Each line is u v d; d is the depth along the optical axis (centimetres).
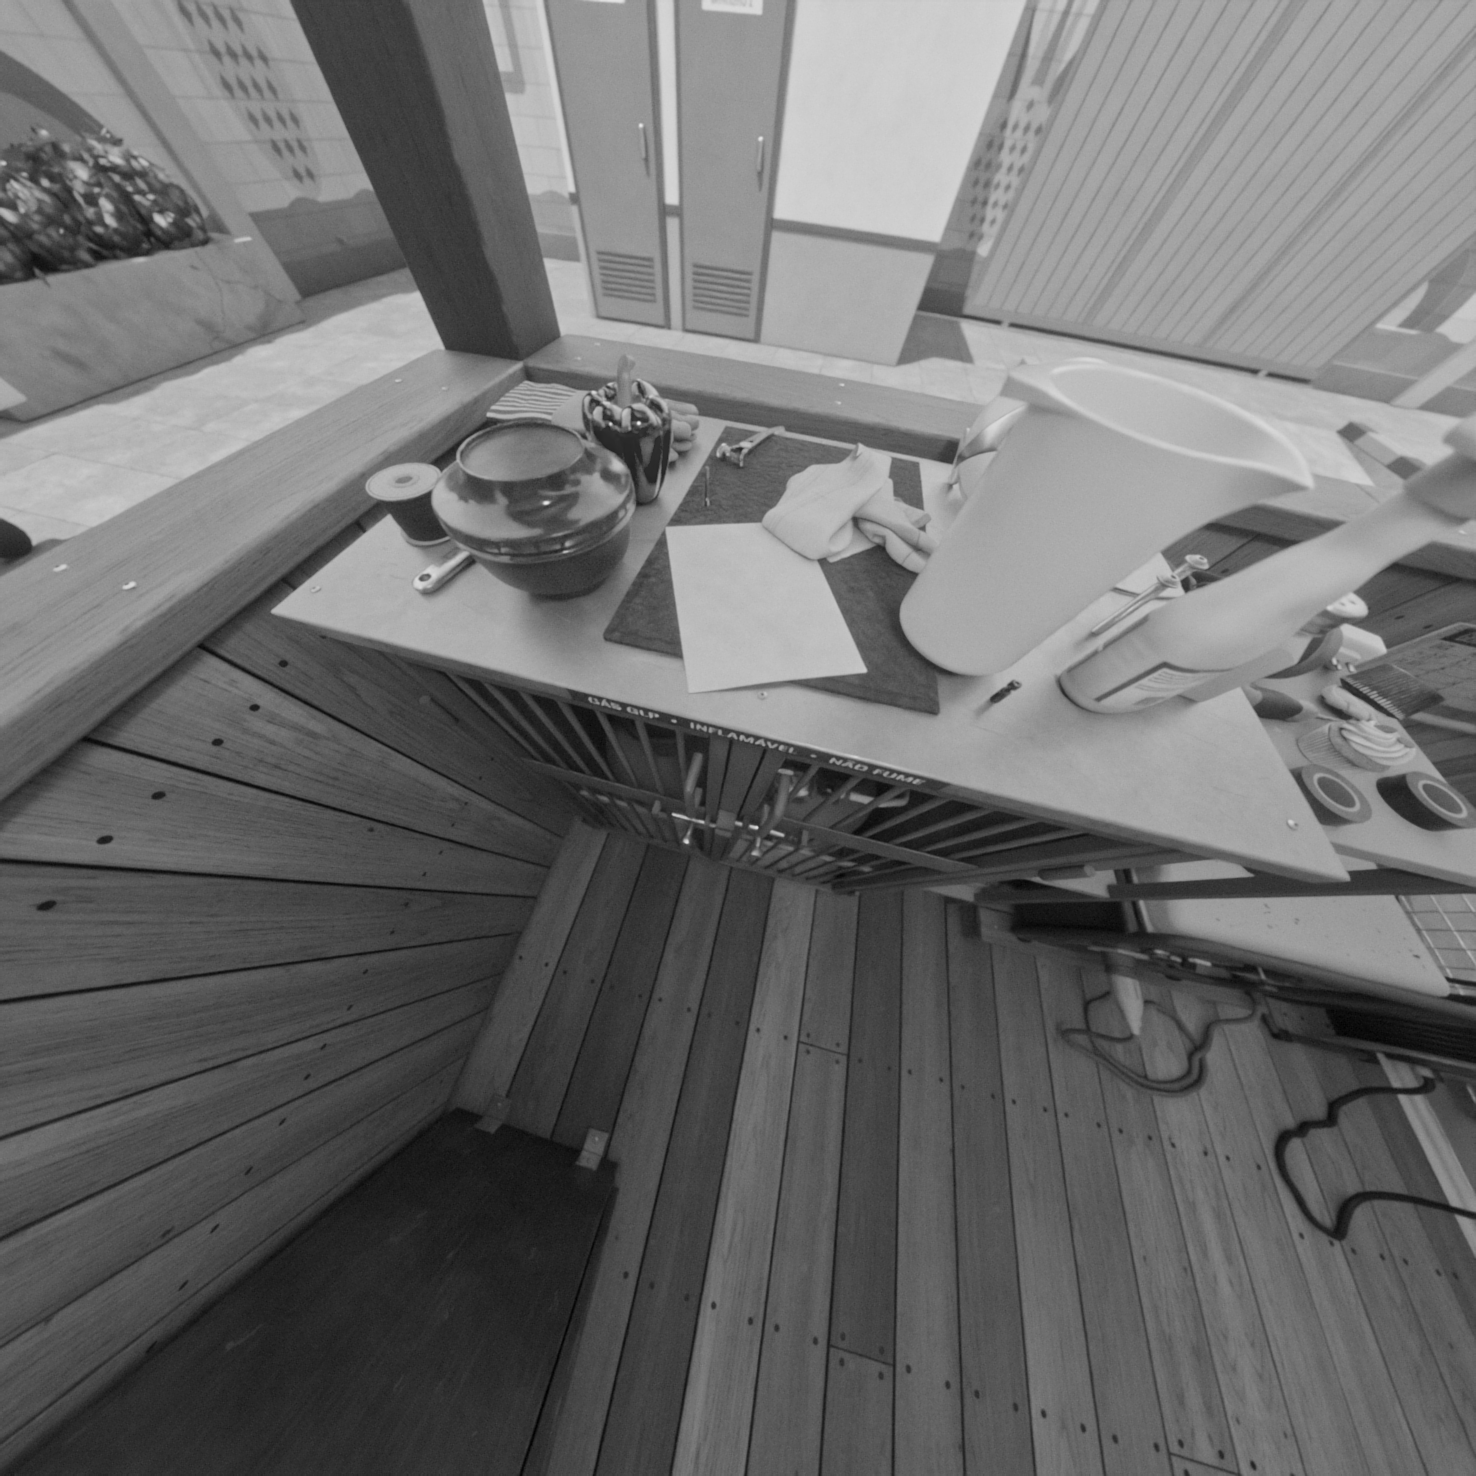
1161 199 348.1
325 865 43.5
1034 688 29.2
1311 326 386.9
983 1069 91.4
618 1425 62.5
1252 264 364.9
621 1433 62.1
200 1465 29.6
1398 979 59.8
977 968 102.8
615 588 31.8
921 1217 77.9
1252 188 331.1
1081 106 319.8
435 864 61.9
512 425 25.5
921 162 250.7
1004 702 28.3
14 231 198.1
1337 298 368.0
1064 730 27.4
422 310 356.7
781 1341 68.4
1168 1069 93.2
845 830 86.3
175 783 29.6
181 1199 35.9
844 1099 88.2
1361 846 32.5
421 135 36.1
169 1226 35.4
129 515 30.3
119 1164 30.9
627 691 26.6
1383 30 264.8
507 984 94.4
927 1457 62.6
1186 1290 74.2
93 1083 28.5
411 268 45.6
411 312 351.9
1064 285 408.4
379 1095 60.5
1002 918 100.6
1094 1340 70.3
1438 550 43.7
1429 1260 77.8
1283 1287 74.9
